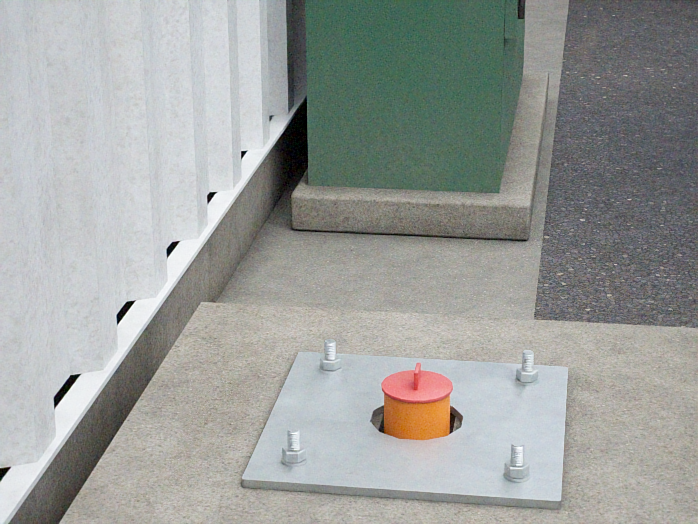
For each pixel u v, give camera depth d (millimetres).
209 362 1628
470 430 1460
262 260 2309
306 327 1714
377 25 2345
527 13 3975
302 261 2304
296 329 1709
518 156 2592
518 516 1327
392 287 2204
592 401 1536
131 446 1452
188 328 1713
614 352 1646
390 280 2230
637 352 1646
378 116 2394
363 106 2392
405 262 2298
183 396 1552
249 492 1369
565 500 1352
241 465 1416
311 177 2446
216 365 1621
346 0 2338
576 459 1422
